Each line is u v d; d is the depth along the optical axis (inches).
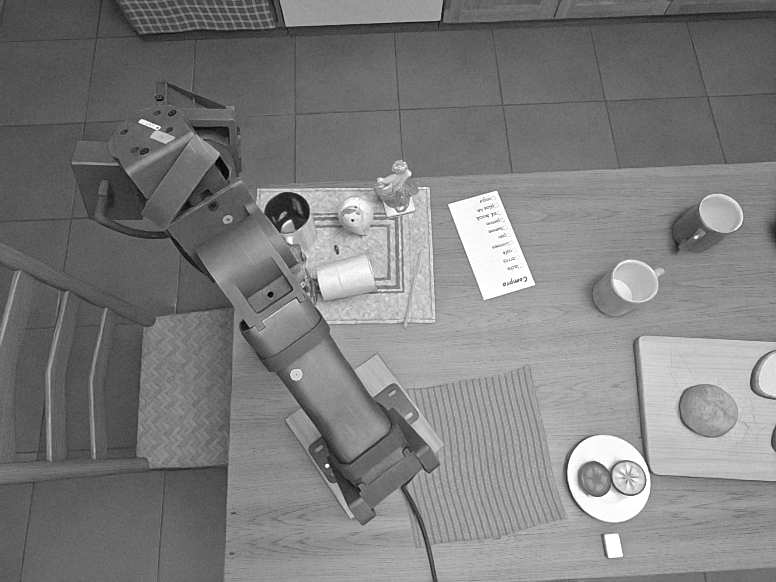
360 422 17.38
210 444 47.80
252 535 34.39
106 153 17.70
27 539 61.55
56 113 79.17
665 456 35.10
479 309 39.04
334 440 17.27
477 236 40.68
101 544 61.40
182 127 15.08
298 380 16.55
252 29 78.98
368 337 38.38
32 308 69.99
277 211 38.74
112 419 65.68
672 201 41.76
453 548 34.18
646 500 34.43
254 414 36.71
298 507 34.91
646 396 36.29
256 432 36.35
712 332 38.55
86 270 71.62
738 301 39.27
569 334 38.48
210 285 71.01
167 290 70.77
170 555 61.07
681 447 35.28
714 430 34.10
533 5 77.19
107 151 17.77
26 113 79.15
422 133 78.25
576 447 35.45
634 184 42.21
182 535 61.71
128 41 83.21
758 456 35.12
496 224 40.99
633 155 77.19
